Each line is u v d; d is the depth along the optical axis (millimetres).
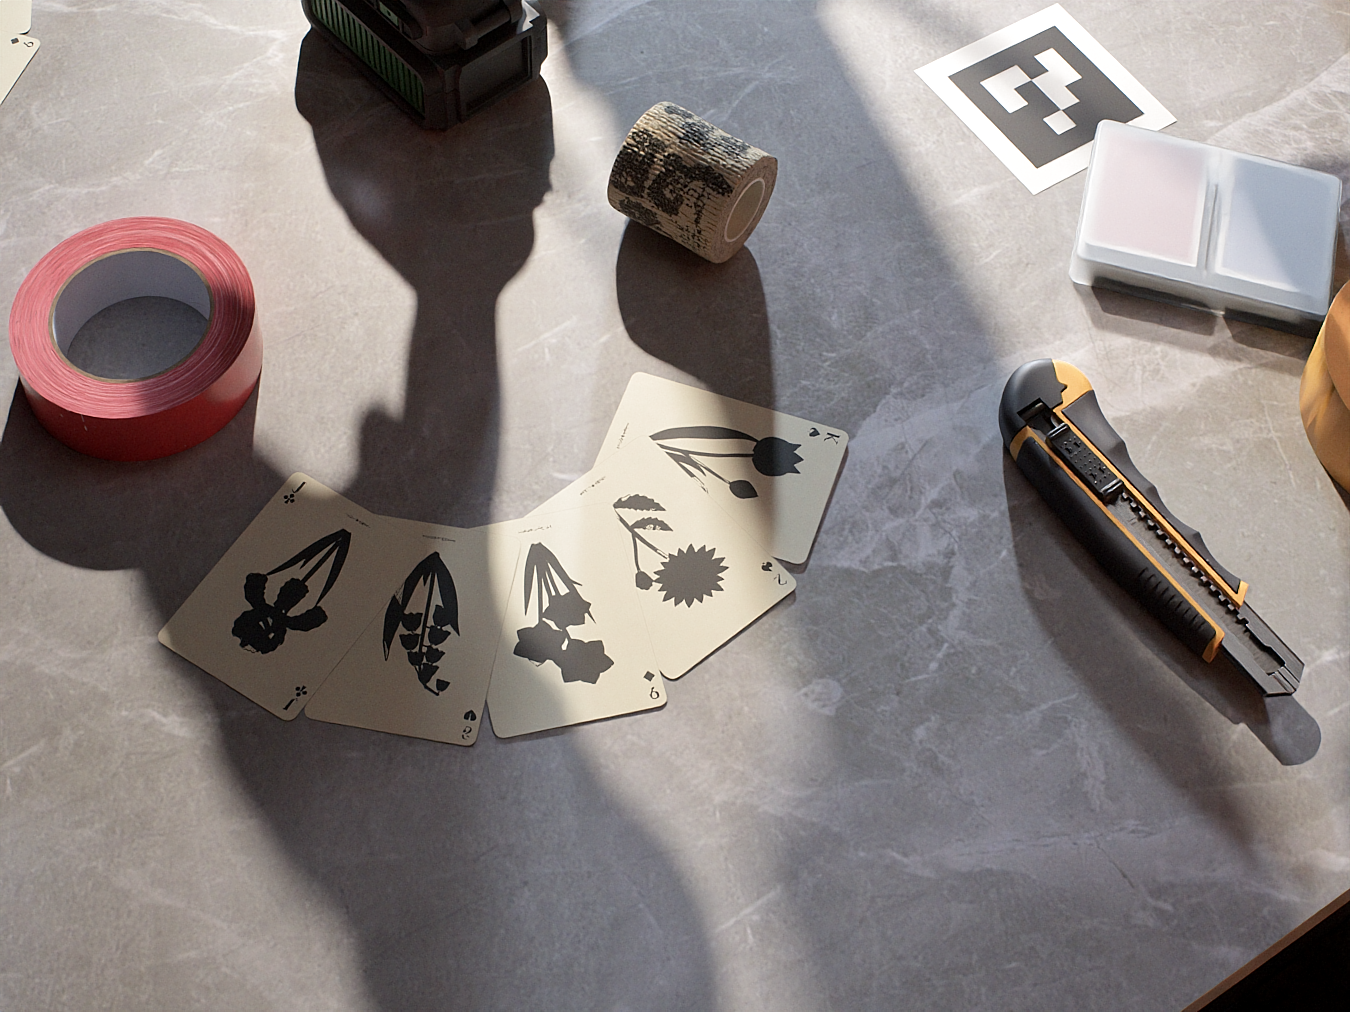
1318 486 896
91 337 910
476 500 877
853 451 895
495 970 778
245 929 782
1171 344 930
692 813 812
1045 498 882
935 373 917
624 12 1014
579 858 802
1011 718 837
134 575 853
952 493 887
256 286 926
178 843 797
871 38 1012
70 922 779
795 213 957
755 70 999
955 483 890
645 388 906
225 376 869
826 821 813
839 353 920
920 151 978
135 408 857
